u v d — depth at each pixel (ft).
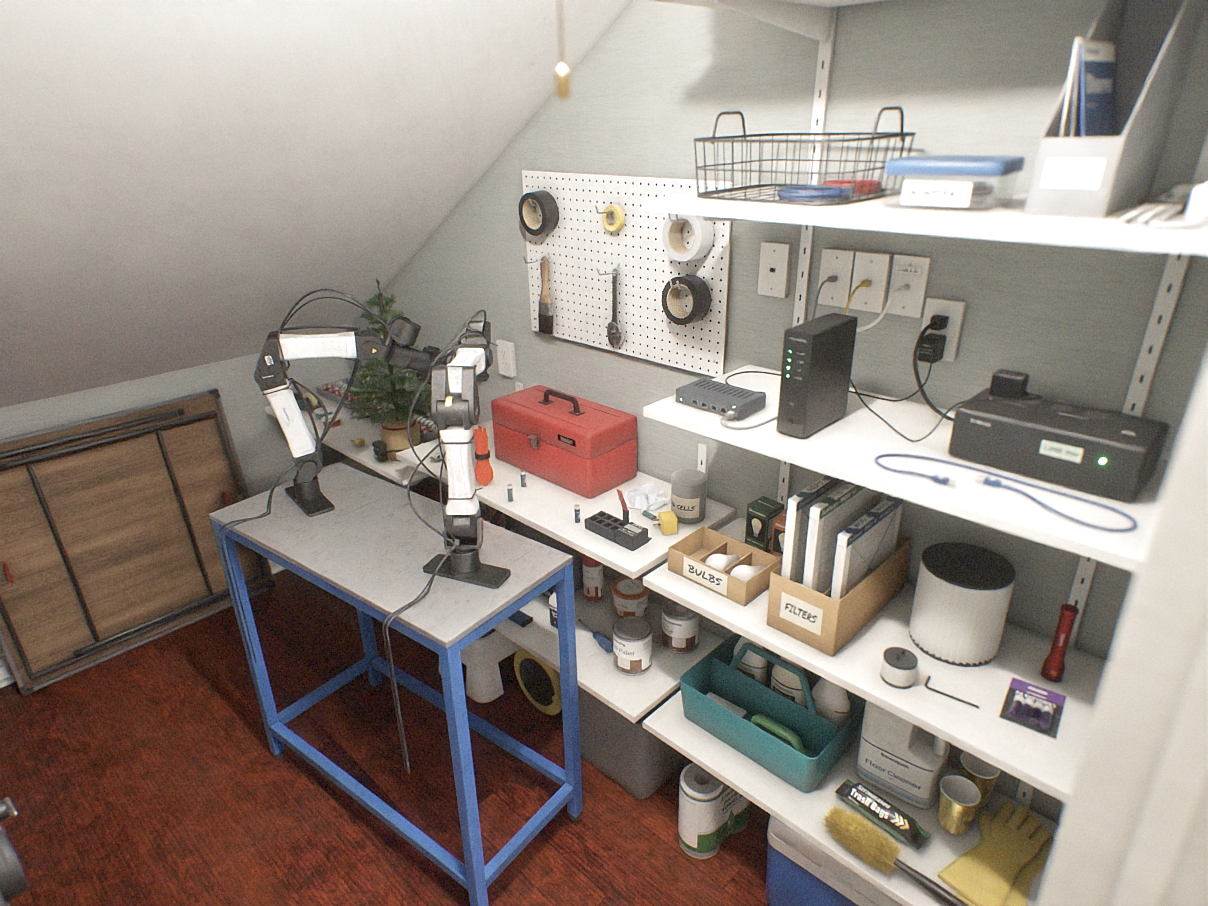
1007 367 4.700
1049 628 5.031
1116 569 4.640
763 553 5.646
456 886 6.434
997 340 4.692
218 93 4.802
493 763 7.608
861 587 4.886
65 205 5.270
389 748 7.821
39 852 6.884
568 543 6.136
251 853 6.780
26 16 3.750
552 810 6.568
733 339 6.055
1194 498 1.851
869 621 5.179
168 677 8.908
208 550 9.881
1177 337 4.085
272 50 4.633
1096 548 3.437
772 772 5.769
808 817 5.437
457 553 5.517
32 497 8.516
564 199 6.781
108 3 3.858
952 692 4.558
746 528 6.039
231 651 9.301
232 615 9.968
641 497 6.565
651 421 6.986
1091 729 2.198
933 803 5.539
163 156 5.181
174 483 9.355
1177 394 4.161
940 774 5.429
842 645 4.925
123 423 8.958
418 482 9.824
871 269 5.030
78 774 7.657
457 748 5.337
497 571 5.635
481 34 5.348
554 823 6.962
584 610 7.592
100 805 7.309
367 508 6.654
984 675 4.690
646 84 5.891
